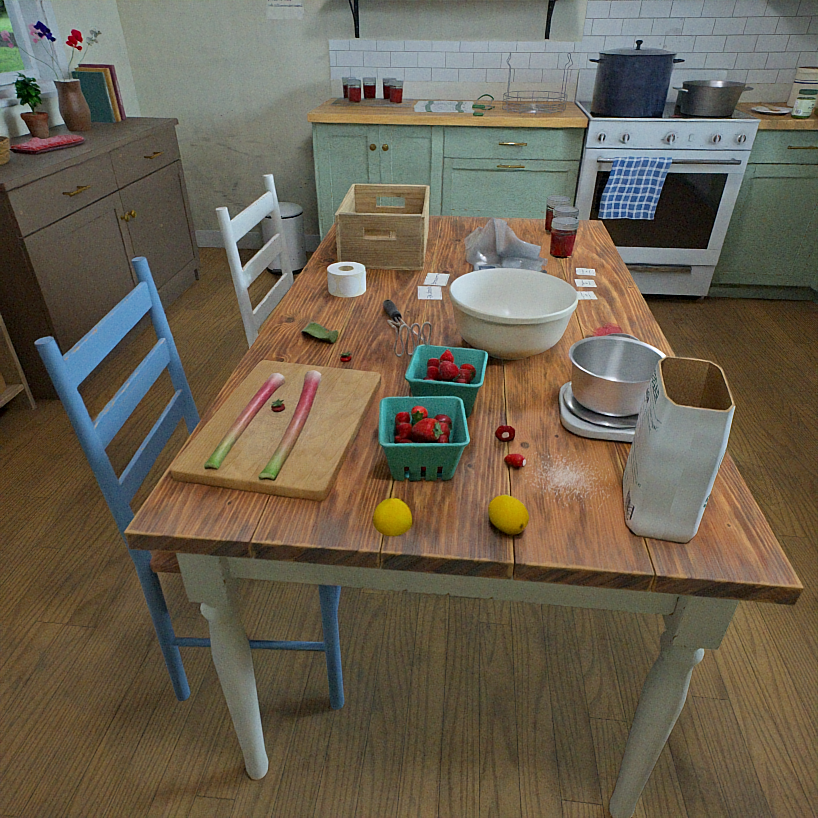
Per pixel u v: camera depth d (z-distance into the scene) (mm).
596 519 893
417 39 3409
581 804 1284
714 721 1433
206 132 3785
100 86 2996
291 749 1372
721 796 1301
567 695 1481
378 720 1427
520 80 3458
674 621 930
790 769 1349
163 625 1320
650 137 2970
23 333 2403
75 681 1510
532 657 1565
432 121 3048
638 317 1470
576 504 920
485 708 1452
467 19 3336
